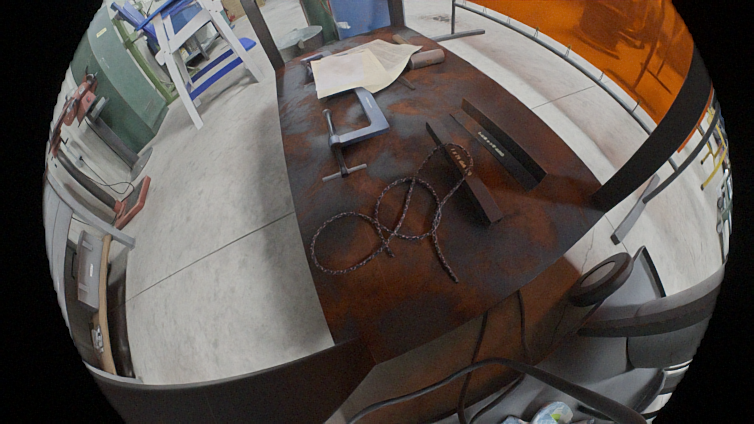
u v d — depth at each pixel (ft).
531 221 1.086
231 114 3.641
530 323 1.442
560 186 1.154
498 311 1.548
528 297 1.550
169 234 2.428
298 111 1.856
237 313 1.791
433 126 1.404
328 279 1.096
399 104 1.687
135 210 2.788
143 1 3.143
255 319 1.751
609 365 0.777
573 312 1.387
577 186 1.132
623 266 0.950
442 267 1.051
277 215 2.291
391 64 1.962
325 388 0.409
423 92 1.731
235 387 0.200
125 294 1.979
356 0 2.496
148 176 3.226
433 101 1.656
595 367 0.817
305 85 1.963
